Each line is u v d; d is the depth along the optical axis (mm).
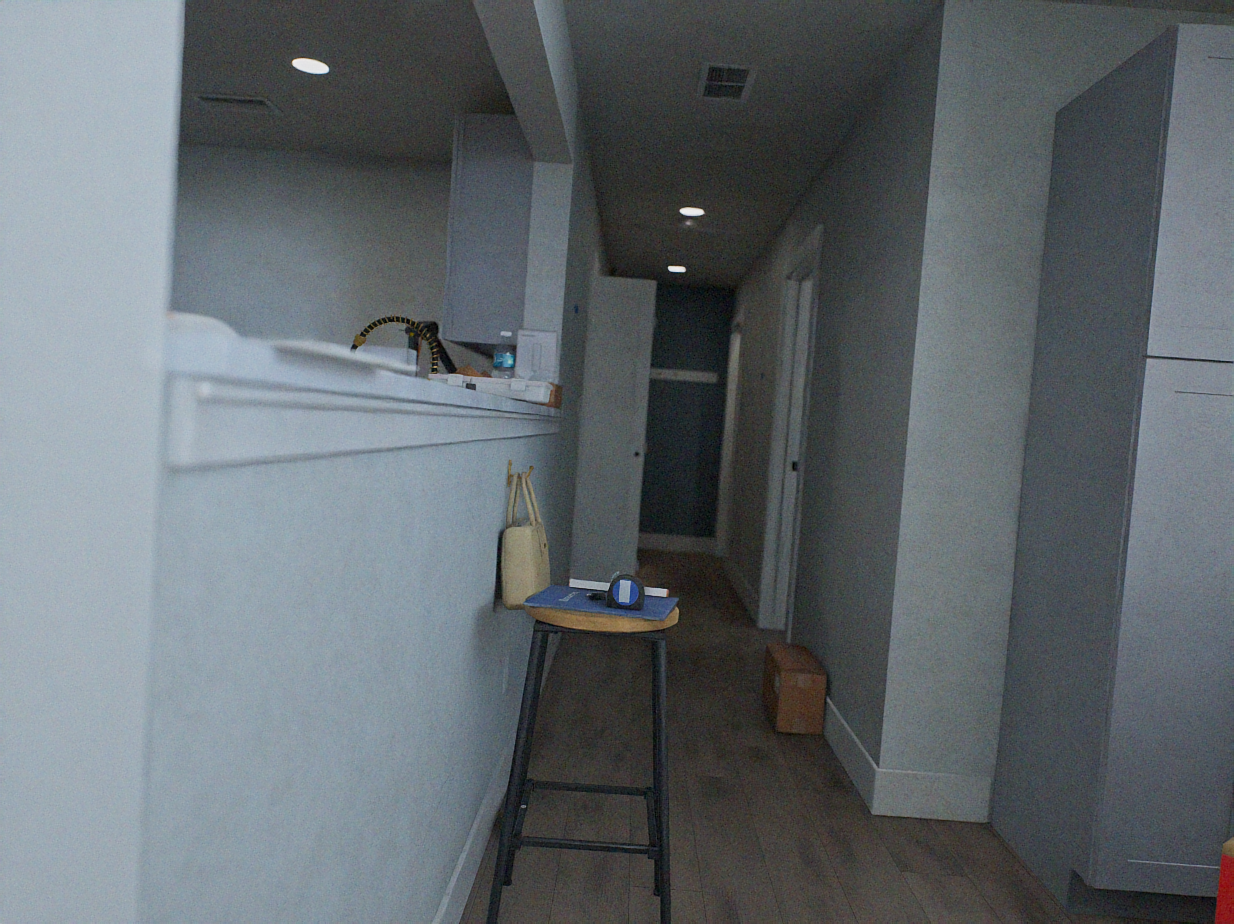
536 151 3381
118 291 546
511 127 3535
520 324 3569
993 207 2608
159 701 630
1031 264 2614
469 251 3559
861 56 3032
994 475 2643
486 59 3286
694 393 8126
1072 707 2245
